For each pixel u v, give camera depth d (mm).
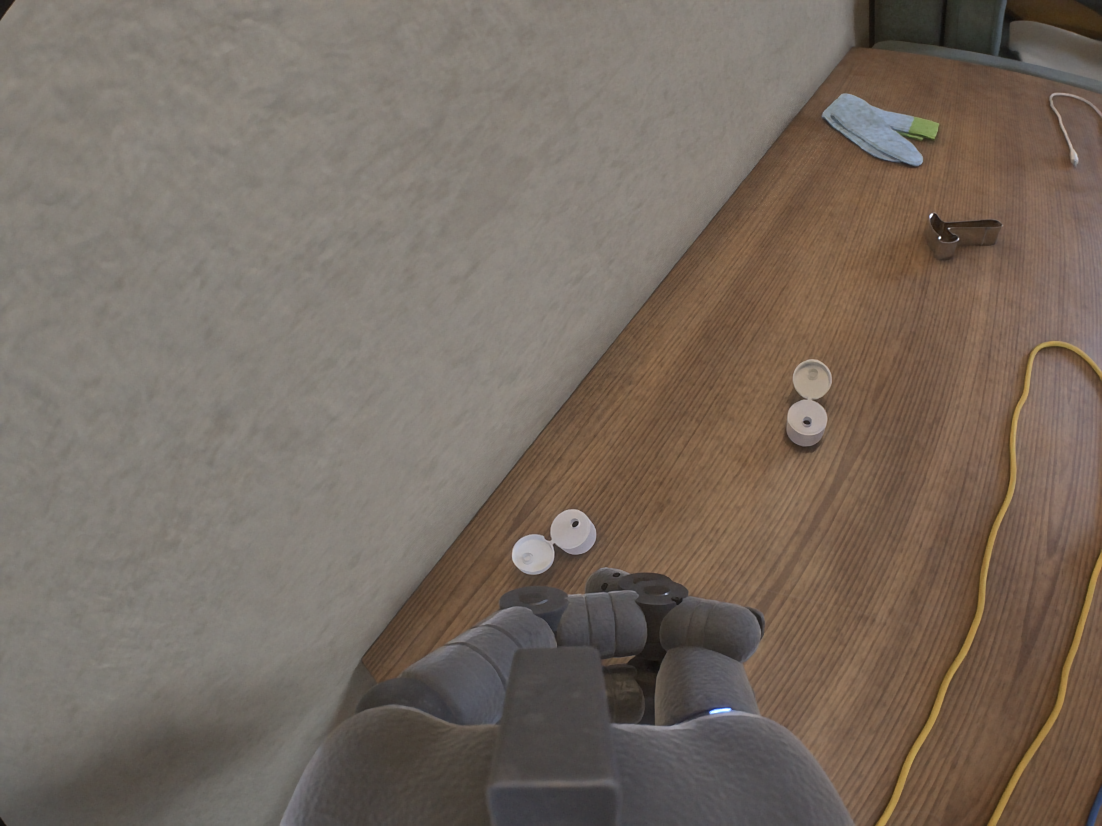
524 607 131
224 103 125
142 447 152
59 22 65
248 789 261
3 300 89
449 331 266
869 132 437
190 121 119
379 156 187
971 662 175
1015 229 302
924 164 390
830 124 482
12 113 68
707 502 294
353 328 218
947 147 393
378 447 260
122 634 161
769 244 401
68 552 132
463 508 341
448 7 169
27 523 115
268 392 195
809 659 217
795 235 396
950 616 194
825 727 193
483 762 56
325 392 220
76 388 122
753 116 434
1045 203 300
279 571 233
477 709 91
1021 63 481
